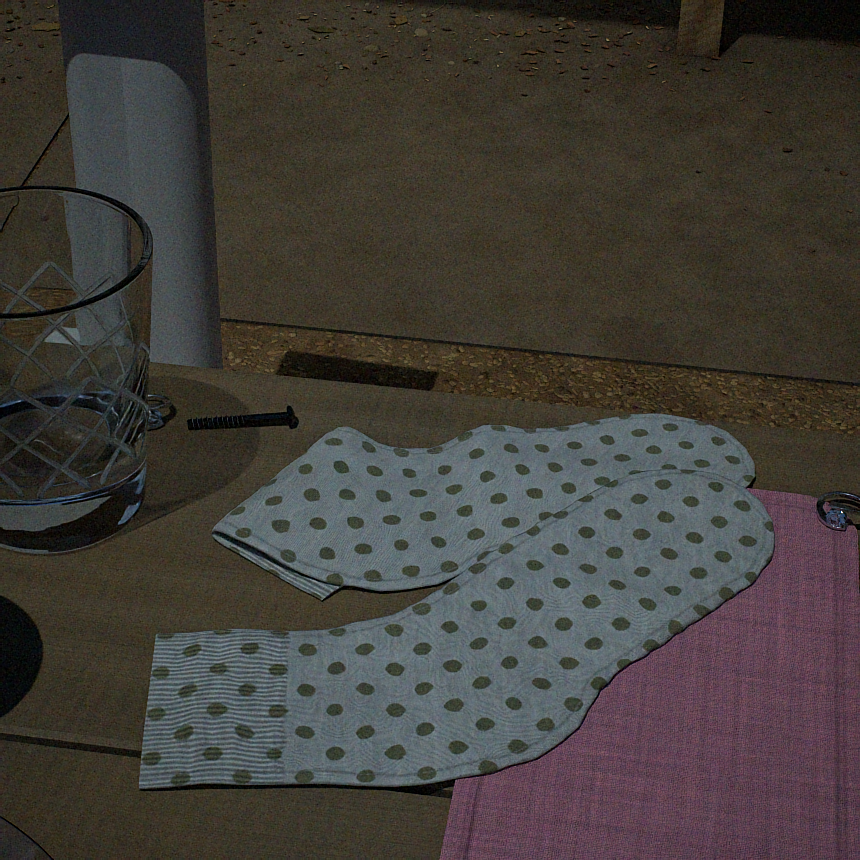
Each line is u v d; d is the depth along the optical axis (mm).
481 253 2411
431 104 2723
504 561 734
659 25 2936
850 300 2340
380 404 825
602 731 670
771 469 794
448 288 2347
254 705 678
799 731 672
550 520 753
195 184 1745
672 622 711
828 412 2165
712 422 819
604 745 665
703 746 665
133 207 1759
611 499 764
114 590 729
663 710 679
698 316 2307
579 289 2349
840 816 641
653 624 709
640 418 816
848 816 641
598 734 669
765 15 2970
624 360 2235
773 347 2257
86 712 679
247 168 2571
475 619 711
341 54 2842
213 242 1798
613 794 647
